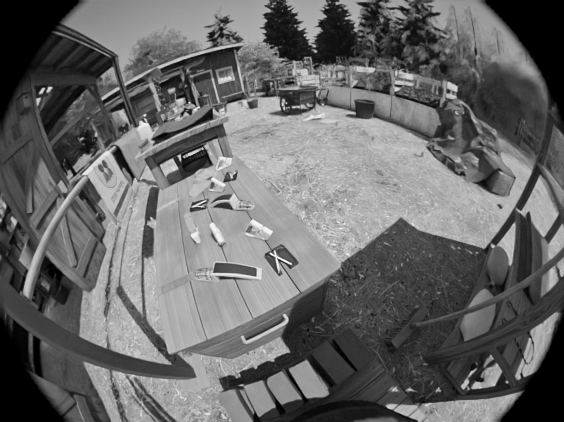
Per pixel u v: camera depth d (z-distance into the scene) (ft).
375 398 1.551
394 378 1.893
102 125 14.107
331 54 44.392
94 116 7.215
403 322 2.499
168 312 1.566
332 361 1.925
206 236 2.305
